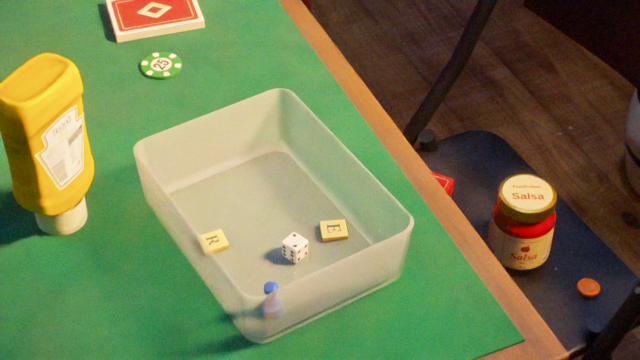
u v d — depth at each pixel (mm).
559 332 1241
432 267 921
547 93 2264
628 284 1292
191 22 1146
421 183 995
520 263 1281
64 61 875
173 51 1126
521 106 2235
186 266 920
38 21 1161
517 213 1239
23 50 1126
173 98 1073
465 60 1406
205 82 1091
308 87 1087
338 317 883
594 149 2145
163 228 951
